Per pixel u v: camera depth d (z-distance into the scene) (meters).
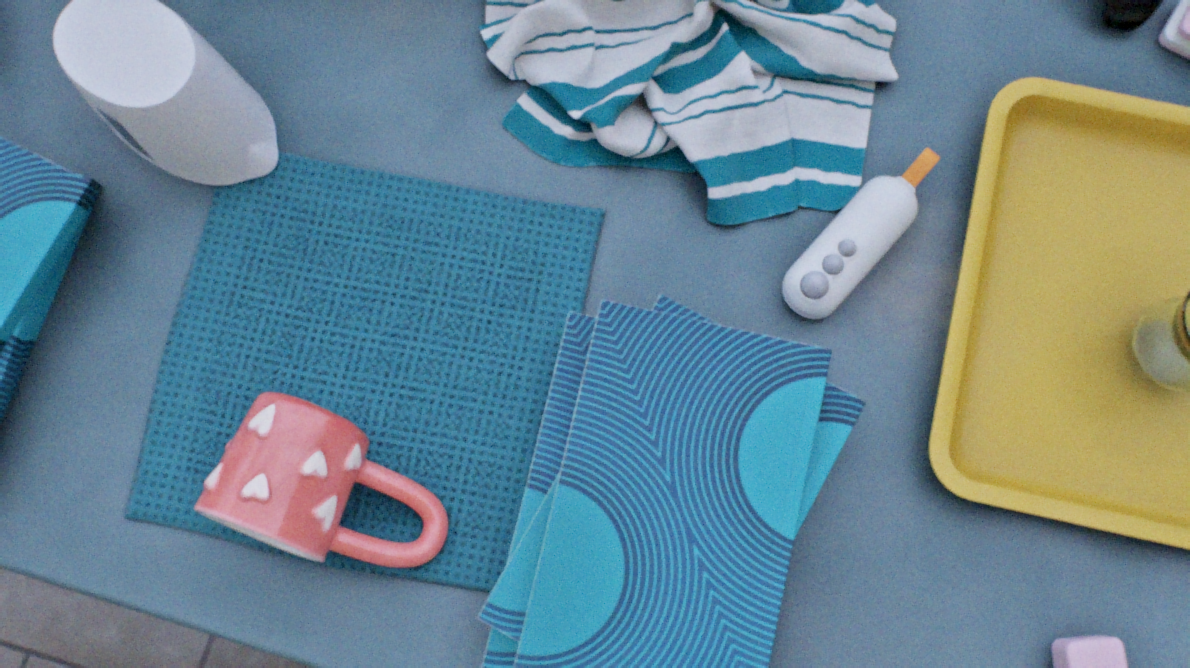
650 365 0.665
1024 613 0.710
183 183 0.770
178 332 0.749
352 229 0.760
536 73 0.764
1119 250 0.747
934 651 0.707
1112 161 0.758
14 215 0.720
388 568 0.719
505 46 0.755
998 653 0.706
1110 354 0.735
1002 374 0.734
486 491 0.727
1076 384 0.732
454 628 0.714
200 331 0.749
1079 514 0.695
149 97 0.675
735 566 0.643
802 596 0.714
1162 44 0.771
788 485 0.651
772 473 0.652
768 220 0.758
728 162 0.749
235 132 0.727
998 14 0.781
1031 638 0.707
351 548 0.692
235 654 1.436
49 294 0.750
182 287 0.757
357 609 0.718
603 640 0.638
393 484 0.705
